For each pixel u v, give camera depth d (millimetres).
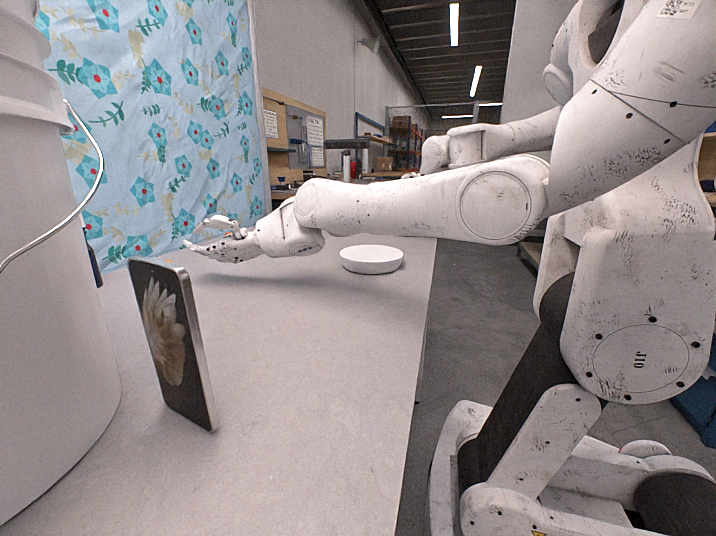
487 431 630
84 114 626
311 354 401
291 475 244
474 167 318
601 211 380
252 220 1228
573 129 250
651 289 363
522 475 540
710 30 183
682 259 345
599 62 390
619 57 223
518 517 531
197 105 906
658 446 638
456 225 345
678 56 195
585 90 248
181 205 887
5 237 191
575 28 431
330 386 343
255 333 451
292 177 2913
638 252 354
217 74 970
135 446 268
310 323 479
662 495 571
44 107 225
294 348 414
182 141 868
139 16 714
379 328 464
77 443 249
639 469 617
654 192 357
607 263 366
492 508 539
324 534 204
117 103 687
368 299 564
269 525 209
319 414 304
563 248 511
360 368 373
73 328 244
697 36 187
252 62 1130
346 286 624
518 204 292
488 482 572
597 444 748
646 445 644
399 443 272
